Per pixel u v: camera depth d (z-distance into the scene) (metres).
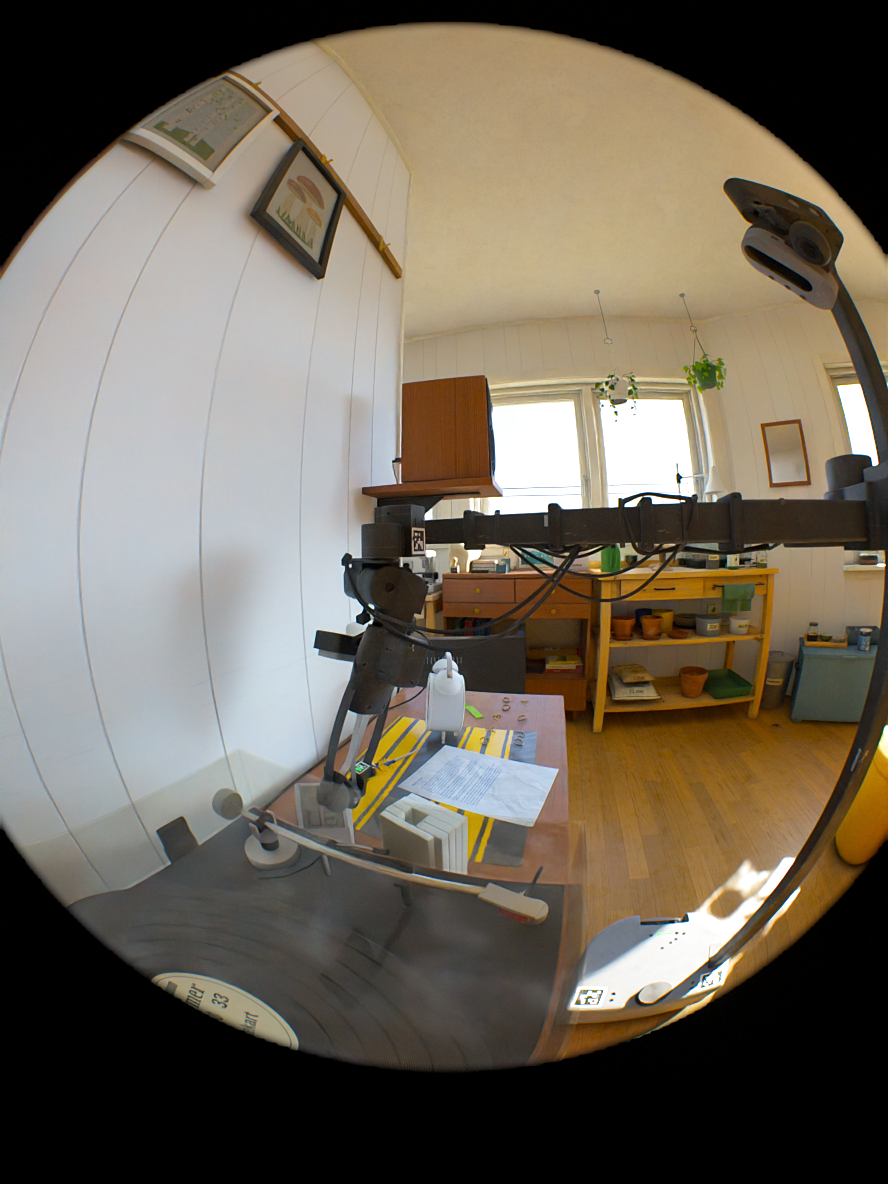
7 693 0.108
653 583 1.552
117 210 0.132
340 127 0.456
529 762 0.515
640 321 1.970
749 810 0.732
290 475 0.530
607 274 1.592
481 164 0.914
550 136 0.705
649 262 1.402
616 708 1.594
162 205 0.190
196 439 0.351
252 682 0.431
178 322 0.291
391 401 0.904
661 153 0.621
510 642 1.468
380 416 0.842
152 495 0.297
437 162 0.905
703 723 1.469
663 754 1.287
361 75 0.357
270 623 0.479
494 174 0.970
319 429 0.602
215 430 0.378
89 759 0.179
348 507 0.705
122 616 0.256
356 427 0.731
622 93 0.335
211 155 0.194
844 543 0.251
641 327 1.970
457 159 0.888
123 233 0.162
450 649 0.327
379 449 0.840
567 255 1.487
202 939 0.086
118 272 0.185
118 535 0.256
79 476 0.208
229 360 0.384
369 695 0.349
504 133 0.722
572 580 1.740
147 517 0.291
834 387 1.202
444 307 2.059
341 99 0.394
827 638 1.191
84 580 0.216
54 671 0.169
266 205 0.336
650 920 0.404
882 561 1.006
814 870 0.264
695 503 0.303
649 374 1.960
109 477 0.243
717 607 1.762
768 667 1.430
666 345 1.925
